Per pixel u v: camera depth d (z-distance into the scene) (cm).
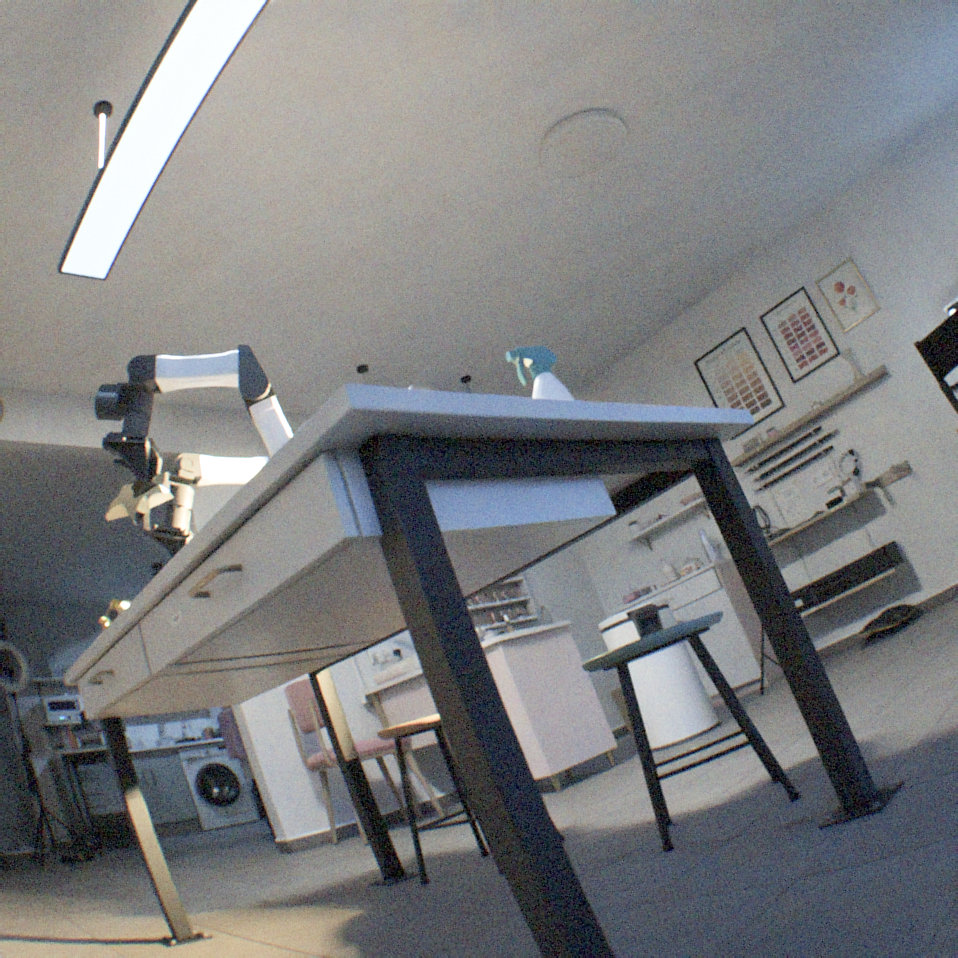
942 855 68.0
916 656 248.4
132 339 336.0
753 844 110.3
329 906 150.7
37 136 220.7
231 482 172.8
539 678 317.5
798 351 478.8
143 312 323.3
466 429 92.2
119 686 126.5
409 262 372.1
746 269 512.0
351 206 321.9
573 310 475.9
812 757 164.3
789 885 82.2
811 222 485.4
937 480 408.9
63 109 217.7
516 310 450.4
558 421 101.0
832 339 463.7
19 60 193.6
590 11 277.4
